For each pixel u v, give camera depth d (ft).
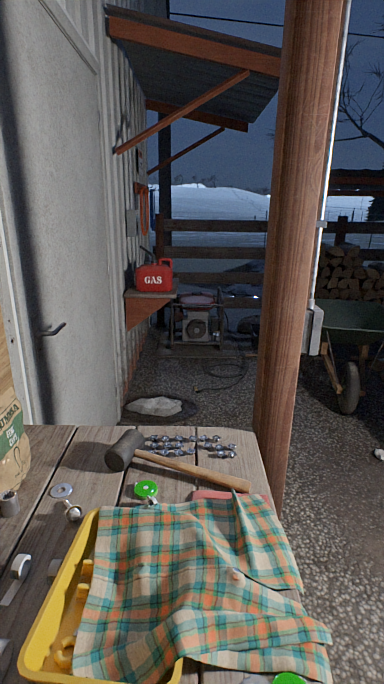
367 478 6.922
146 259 10.504
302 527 5.850
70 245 5.110
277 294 2.927
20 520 2.402
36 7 3.921
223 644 1.676
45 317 4.260
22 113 3.626
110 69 7.539
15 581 2.017
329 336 9.247
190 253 14.658
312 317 3.041
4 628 1.795
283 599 1.896
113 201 8.145
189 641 1.589
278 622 1.762
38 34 3.979
